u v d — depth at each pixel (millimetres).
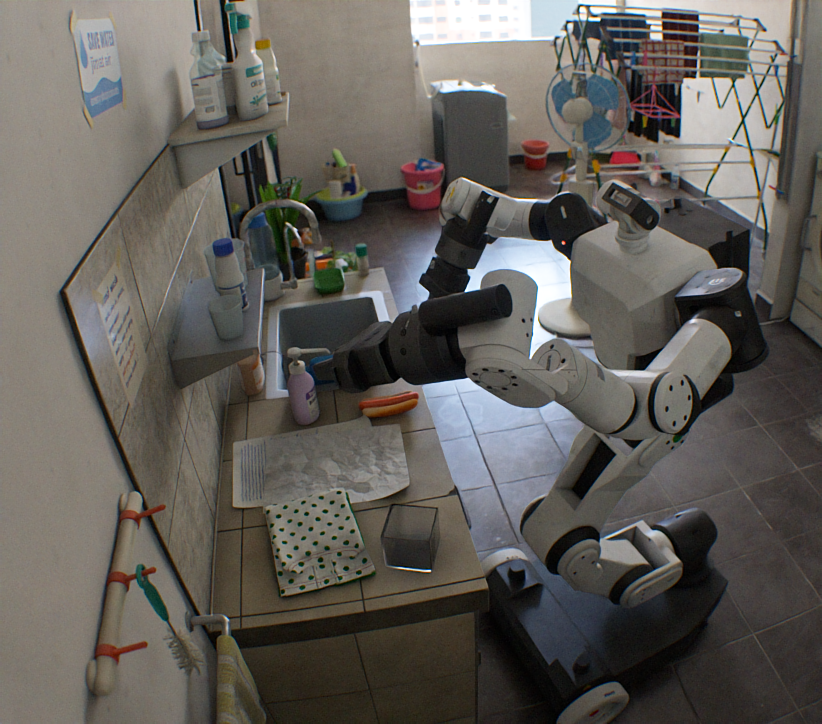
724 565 1954
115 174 841
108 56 810
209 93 1170
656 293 1023
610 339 1170
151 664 673
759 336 948
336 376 759
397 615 988
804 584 1827
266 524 1138
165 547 825
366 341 770
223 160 1252
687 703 1552
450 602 994
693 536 1661
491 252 4166
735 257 1100
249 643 967
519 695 1650
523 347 659
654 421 775
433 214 4826
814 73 2534
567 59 5404
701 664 1653
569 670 1490
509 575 1761
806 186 2862
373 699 1124
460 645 1069
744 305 924
